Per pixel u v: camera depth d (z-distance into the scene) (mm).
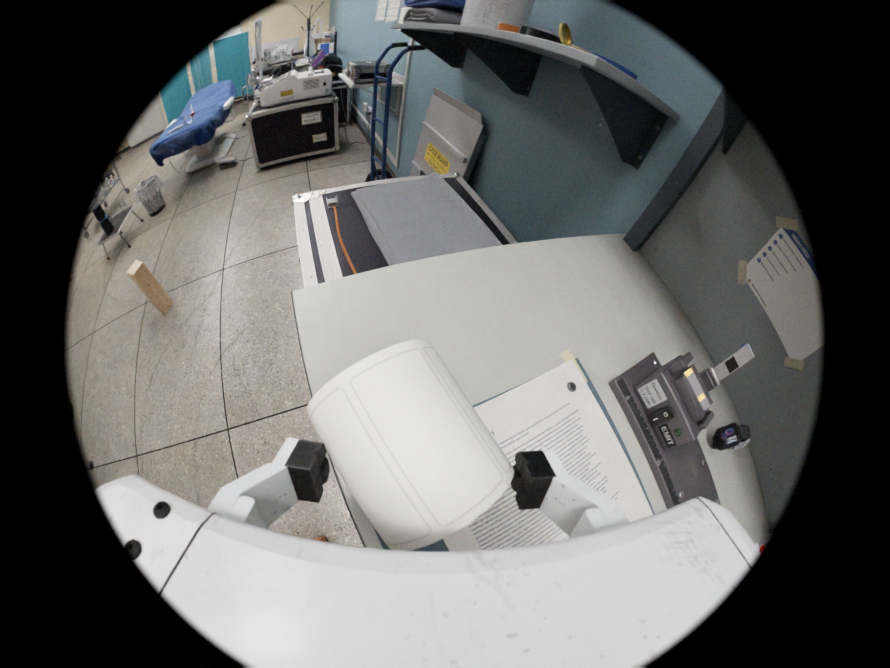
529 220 870
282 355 1180
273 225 1570
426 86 1090
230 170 1877
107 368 857
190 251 1363
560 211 735
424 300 345
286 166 1958
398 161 1760
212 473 854
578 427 296
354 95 2377
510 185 887
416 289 351
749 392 329
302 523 864
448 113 978
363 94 2067
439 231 755
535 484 86
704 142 262
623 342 375
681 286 446
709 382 252
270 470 73
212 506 52
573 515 78
